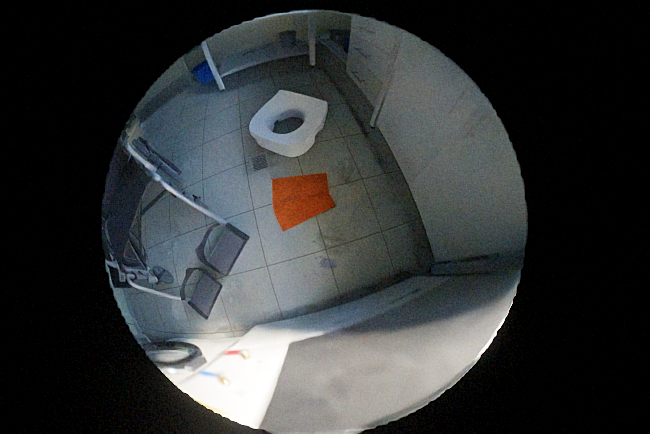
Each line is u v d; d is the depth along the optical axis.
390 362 0.238
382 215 0.961
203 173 1.032
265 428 0.092
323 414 0.141
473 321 0.207
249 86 1.216
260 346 0.489
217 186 1.009
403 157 0.846
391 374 0.200
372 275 0.895
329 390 0.208
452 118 0.428
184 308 0.849
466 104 0.323
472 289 0.337
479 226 0.463
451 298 0.372
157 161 0.643
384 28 0.378
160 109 1.273
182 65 0.870
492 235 0.398
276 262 0.914
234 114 1.138
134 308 0.809
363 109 1.129
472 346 0.139
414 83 0.514
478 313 0.218
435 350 0.205
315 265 0.910
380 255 0.916
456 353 0.157
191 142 1.097
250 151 1.056
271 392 0.220
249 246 0.932
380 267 0.903
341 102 1.144
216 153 1.062
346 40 0.942
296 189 0.993
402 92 0.620
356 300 0.800
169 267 0.902
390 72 0.621
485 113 0.238
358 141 1.063
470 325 0.203
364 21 0.427
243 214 0.969
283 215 0.963
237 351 0.400
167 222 0.965
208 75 1.203
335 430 0.090
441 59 0.268
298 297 0.876
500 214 0.344
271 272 0.903
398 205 0.973
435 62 0.317
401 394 0.136
